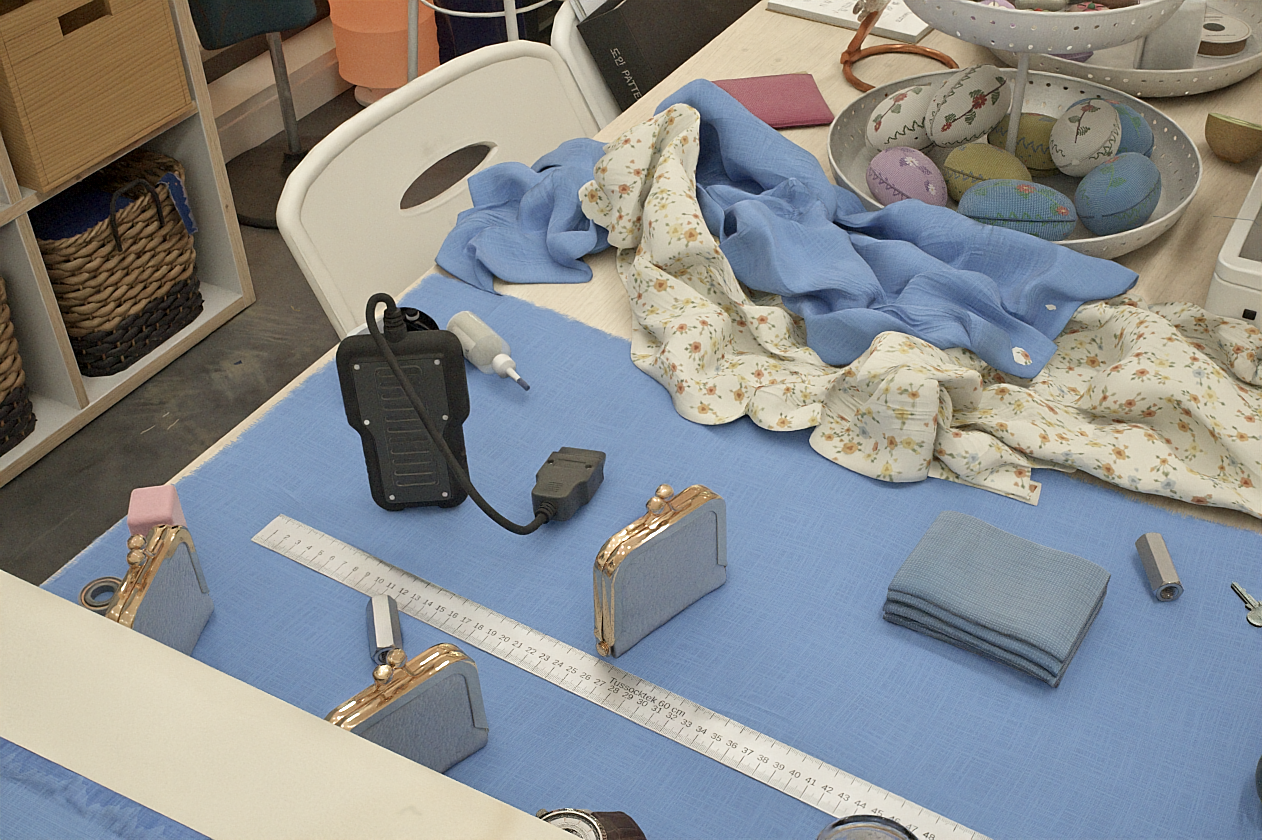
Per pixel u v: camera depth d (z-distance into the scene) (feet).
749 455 3.359
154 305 7.636
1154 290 3.847
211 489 3.315
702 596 2.993
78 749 2.086
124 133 7.003
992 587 2.864
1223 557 3.057
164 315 7.969
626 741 2.719
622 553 2.729
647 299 3.699
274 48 8.761
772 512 3.204
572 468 3.225
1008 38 3.613
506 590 3.037
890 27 5.116
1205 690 2.778
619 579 2.749
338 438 3.447
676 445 3.394
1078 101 4.334
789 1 5.318
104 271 7.250
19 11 6.286
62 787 2.024
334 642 2.935
